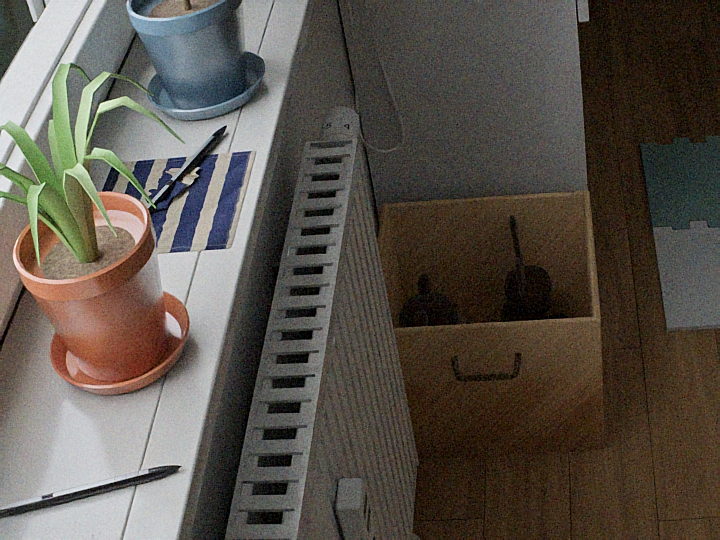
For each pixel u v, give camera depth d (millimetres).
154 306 999
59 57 1256
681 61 2923
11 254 1077
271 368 1219
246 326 1303
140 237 960
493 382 1971
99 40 1319
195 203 1206
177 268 1135
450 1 1938
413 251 2221
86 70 1278
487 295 2275
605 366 2201
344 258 1375
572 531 1937
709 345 2196
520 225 2161
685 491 1957
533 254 2201
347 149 1485
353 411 1388
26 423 1009
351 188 1447
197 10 1289
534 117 2068
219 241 1155
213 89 1309
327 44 1862
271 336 1257
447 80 2036
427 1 1942
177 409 996
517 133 2093
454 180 2171
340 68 1962
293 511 1081
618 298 2330
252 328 1327
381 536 1503
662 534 1900
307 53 1707
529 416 2016
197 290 1107
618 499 1970
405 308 2054
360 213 1503
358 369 1414
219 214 1187
